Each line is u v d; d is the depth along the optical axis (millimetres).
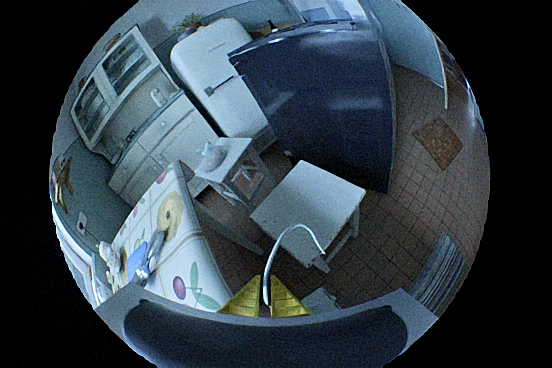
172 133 1167
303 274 873
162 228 394
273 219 655
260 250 1022
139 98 1157
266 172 1230
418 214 721
